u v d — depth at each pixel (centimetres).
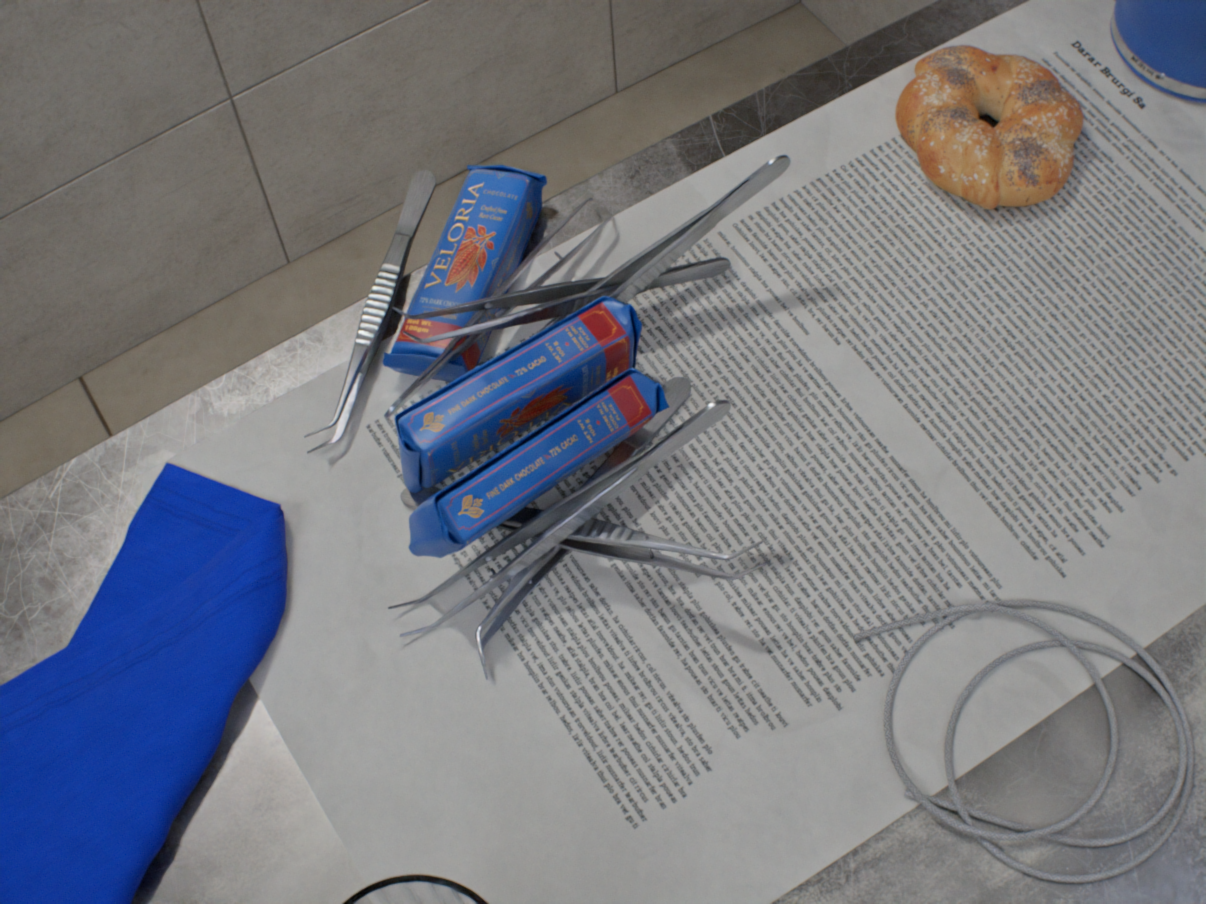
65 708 62.8
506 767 61.4
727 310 71.0
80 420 176.1
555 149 189.8
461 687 63.2
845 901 57.9
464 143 185.2
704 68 194.6
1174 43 72.8
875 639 62.8
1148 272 70.4
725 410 60.6
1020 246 71.6
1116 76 76.3
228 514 67.5
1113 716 60.1
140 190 162.4
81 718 62.2
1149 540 63.9
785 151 75.2
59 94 146.9
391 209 187.3
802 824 59.4
